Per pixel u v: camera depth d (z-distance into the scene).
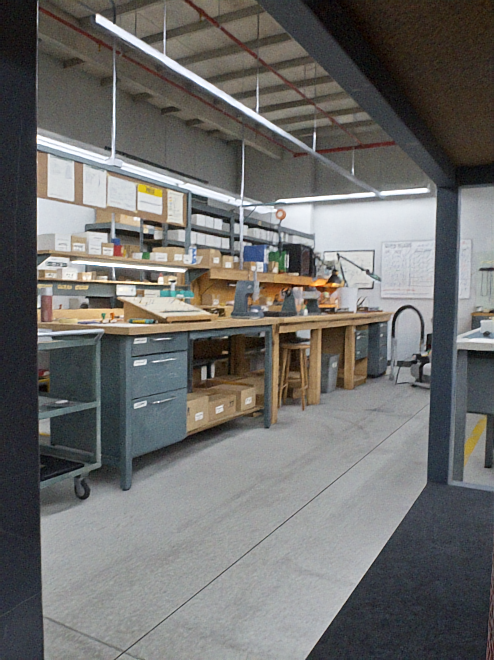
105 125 6.897
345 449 3.846
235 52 5.828
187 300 4.768
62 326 3.093
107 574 2.057
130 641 1.652
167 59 3.334
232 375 5.360
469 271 8.111
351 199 8.962
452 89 0.610
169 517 2.611
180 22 5.353
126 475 2.945
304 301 6.840
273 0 0.371
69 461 2.816
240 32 5.548
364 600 0.608
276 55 6.073
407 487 3.071
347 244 9.031
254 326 4.156
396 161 8.574
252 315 4.303
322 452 3.764
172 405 3.291
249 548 2.296
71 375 3.181
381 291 8.778
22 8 0.171
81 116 6.540
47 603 1.849
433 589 0.631
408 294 8.570
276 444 3.959
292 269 6.635
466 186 0.975
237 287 4.385
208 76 6.685
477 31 0.475
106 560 2.168
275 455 3.679
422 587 0.636
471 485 0.998
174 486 3.045
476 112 0.683
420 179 8.407
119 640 1.655
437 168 0.842
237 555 2.231
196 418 3.687
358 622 0.565
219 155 9.263
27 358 0.179
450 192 0.976
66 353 3.193
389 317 7.640
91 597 1.894
